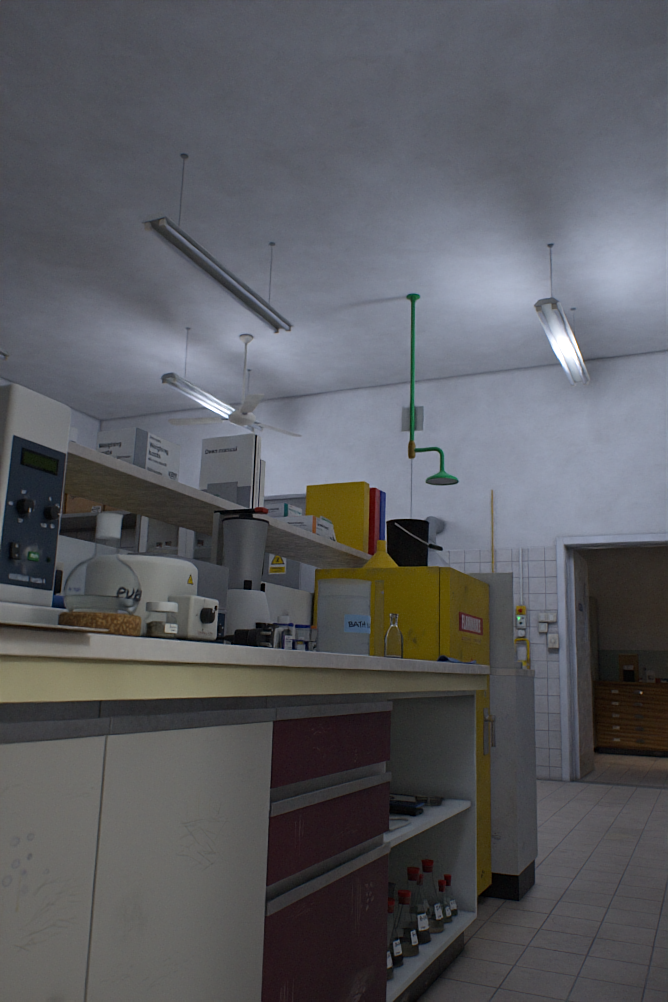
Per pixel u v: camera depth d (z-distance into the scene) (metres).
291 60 3.999
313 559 3.417
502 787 3.288
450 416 8.109
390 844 1.909
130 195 5.196
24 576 1.179
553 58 3.931
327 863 1.642
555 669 7.200
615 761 8.831
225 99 4.289
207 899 1.225
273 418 8.973
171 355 7.854
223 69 4.074
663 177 4.834
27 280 6.398
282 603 2.920
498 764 3.312
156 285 6.418
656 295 6.319
